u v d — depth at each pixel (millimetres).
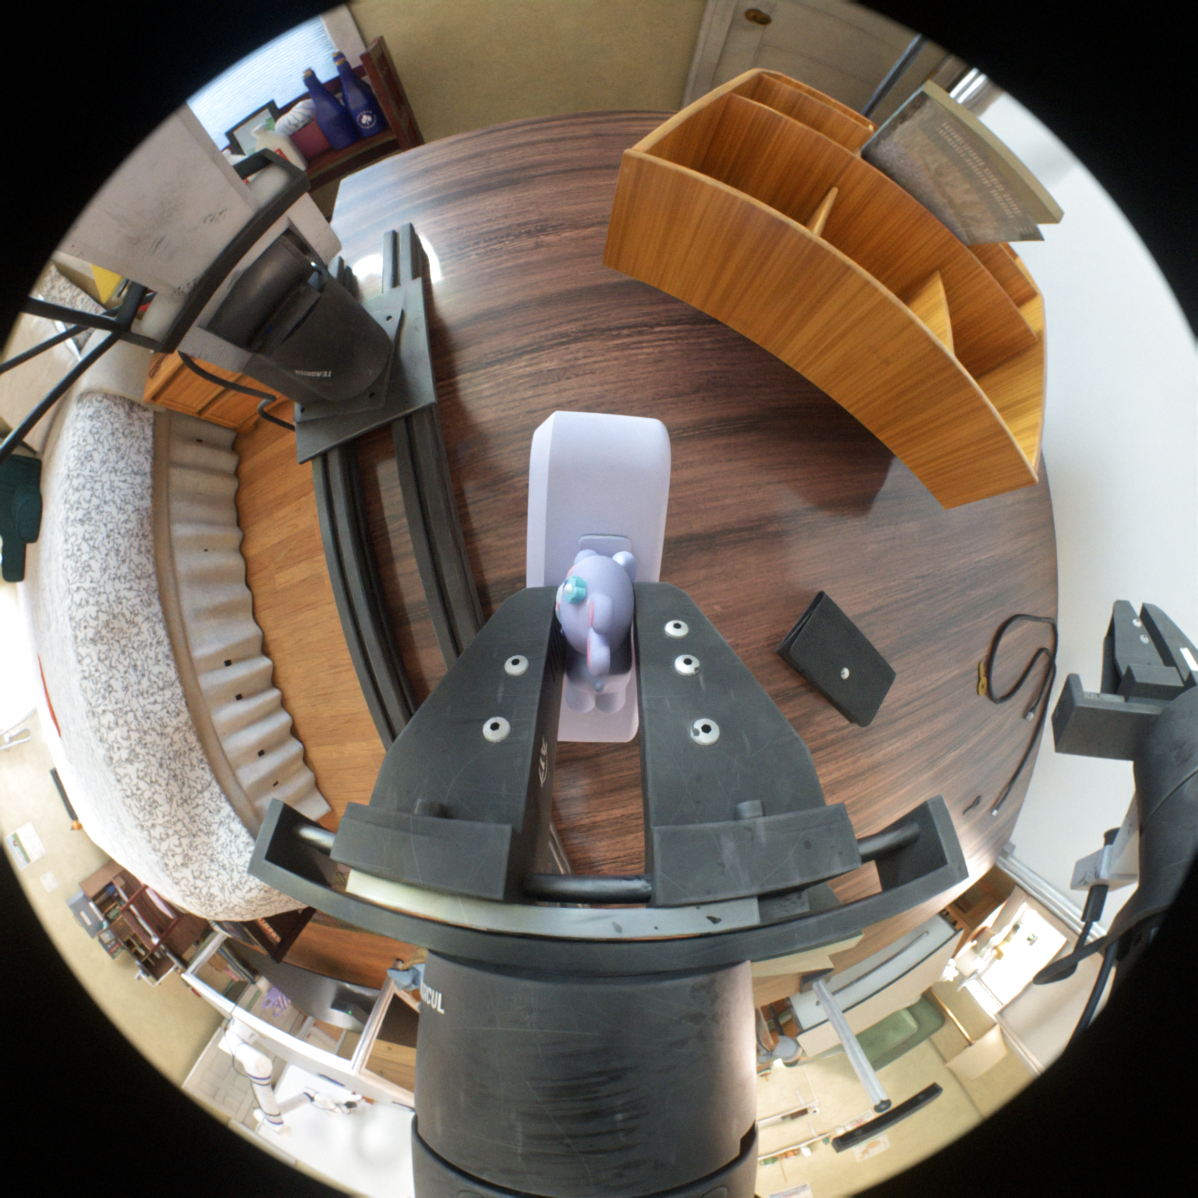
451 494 255
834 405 265
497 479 263
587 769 289
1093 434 168
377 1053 1109
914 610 288
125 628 450
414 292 208
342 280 215
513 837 52
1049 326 164
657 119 213
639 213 142
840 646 256
